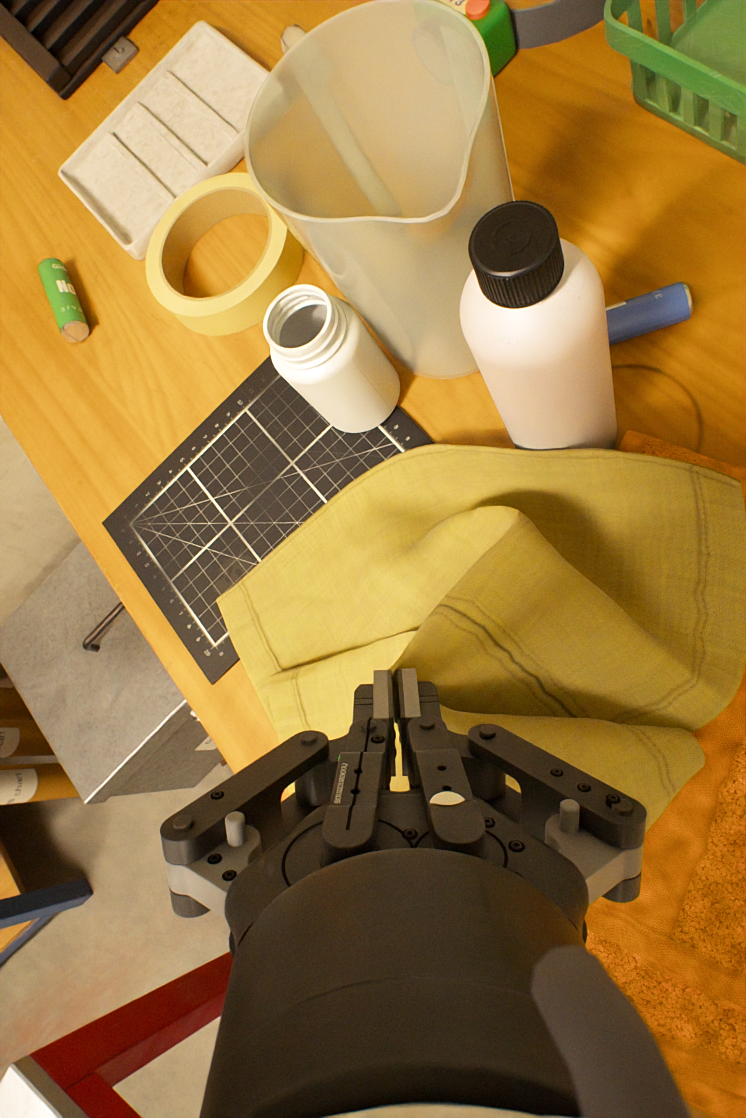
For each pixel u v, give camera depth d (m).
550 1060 0.107
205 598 0.428
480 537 0.350
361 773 0.201
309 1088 0.103
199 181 0.493
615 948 0.299
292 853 0.181
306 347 0.340
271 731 0.399
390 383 0.399
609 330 0.371
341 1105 0.104
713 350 0.368
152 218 0.509
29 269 0.548
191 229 0.488
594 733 0.292
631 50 0.364
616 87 0.421
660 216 0.394
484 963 0.119
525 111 0.437
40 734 1.372
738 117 0.352
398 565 0.363
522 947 0.126
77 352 0.512
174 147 0.512
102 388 0.496
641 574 0.321
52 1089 0.449
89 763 1.111
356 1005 0.112
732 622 0.300
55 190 0.558
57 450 0.497
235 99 0.510
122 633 1.146
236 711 0.409
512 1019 0.111
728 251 0.377
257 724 0.403
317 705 0.382
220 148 0.504
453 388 0.411
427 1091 0.103
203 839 0.189
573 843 0.190
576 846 0.188
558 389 0.278
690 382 0.368
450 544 0.354
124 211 0.520
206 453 0.452
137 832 1.381
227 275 0.483
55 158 0.567
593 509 0.339
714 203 0.386
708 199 0.387
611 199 0.406
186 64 0.534
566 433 0.318
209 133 0.510
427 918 0.126
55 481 0.491
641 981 0.295
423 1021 0.108
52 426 0.503
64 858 1.420
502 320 0.253
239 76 0.514
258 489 0.433
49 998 1.362
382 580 0.367
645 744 0.289
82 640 1.168
